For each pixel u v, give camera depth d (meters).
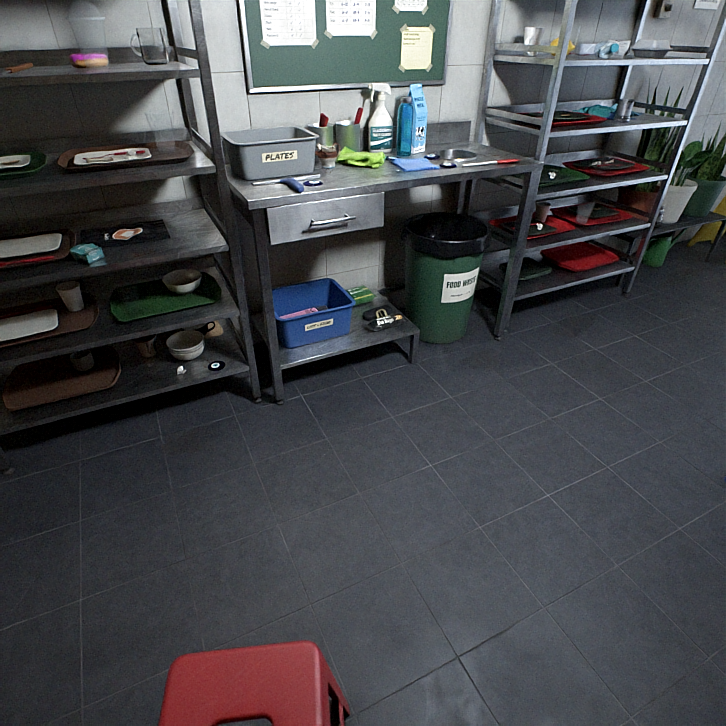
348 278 2.455
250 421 1.944
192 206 1.916
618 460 1.772
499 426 1.923
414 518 1.562
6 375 1.864
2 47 1.432
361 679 1.172
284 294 2.181
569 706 1.123
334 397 2.071
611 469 1.736
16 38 1.435
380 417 1.966
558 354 2.347
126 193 1.799
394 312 2.303
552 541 1.492
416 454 1.797
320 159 1.809
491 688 1.156
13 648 1.223
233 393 2.091
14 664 1.191
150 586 1.367
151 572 1.403
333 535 1.509
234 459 1.773
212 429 1.904
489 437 1.872
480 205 2.577
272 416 1.969
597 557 1.445
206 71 1.318
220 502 1.612
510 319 2.627
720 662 1.199
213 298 1.836
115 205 1.804
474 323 2.590
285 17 1.705
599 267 2.723
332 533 1.515
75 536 1.499
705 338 2.474
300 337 2.025
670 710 1.114
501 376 2.199
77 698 1.132
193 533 1.512
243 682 0.772
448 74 2.103
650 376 2.201
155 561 1.431
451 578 1.391
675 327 2.564
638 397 2.075
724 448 1.822
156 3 1.538
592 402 2.049
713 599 1.335
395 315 2.166
